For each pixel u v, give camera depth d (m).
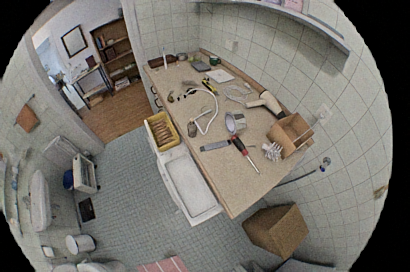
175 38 0.873
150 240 1.013
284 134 0.430
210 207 0.450
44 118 0.627
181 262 0.890
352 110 0.187
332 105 0.296
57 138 0.820
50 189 0.775
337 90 0.236
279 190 0.901
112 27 1.208
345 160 0.278
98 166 1.424
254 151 0.512
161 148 0.540
